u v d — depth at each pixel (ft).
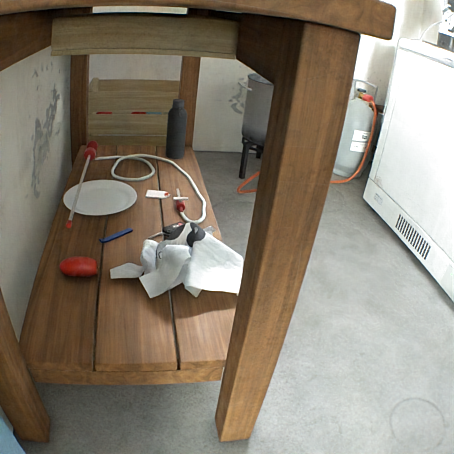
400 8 6.265
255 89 5.745
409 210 4.870
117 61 6.111
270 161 1.540
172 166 4.732
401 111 4.919
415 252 4.736
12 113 2.642
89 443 2.341
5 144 2.552
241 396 2.204
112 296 2.693
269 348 1.991
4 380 1.817
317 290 4.149
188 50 2.506
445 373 3.163
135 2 0.991
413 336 3.616
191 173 4.614
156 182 4.311
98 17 2.241
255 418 2.394
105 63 6.085
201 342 2.436
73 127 4.922
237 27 2.458
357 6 1.081
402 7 6.255
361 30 1.134
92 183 4.045
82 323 2.429
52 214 4.352
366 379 3.120
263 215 1.631
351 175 7.049
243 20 2.317
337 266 4.573
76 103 4.757
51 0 0.915
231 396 2.190
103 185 4.071
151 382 2.342
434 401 2.872
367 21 1.115
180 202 3.795
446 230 4.132
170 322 2.555
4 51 1.779
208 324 2.581
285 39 1.334
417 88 4.502
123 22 2.299
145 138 5.798
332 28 1.180
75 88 4.646
